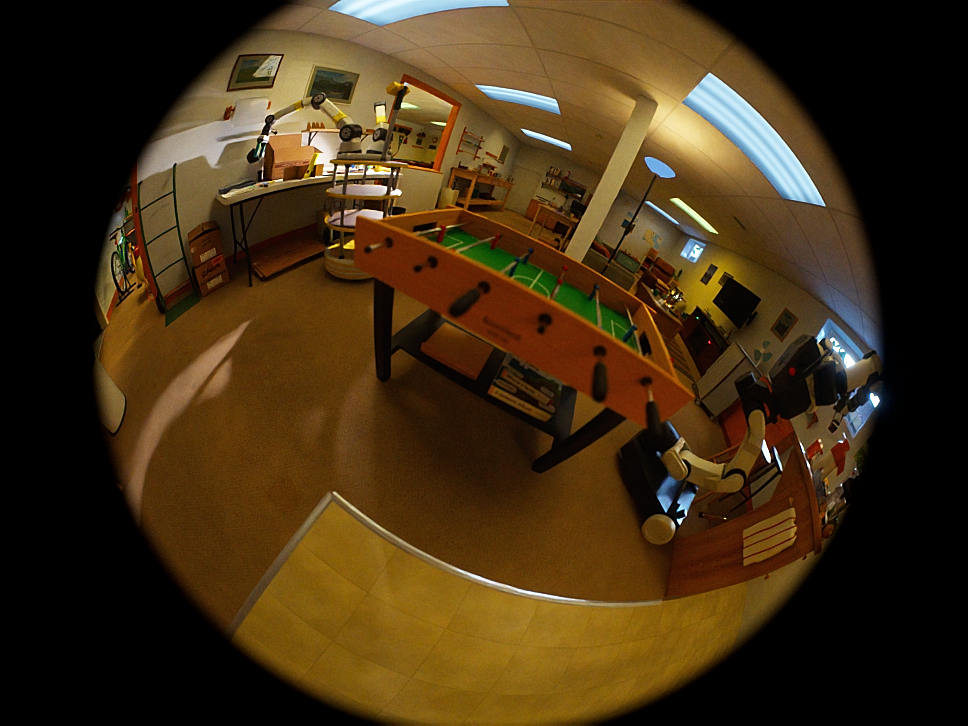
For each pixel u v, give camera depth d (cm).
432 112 369.4
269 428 63.6
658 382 45.7
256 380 73.4
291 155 91.5
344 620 24.3
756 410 48.8
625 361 47.1
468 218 94.6
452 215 89.4
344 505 58.7
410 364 117.6
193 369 51.9
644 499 85.4
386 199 122.4
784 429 77.6
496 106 253.7
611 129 180.9
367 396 95.5
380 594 38.7
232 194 59.8
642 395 49.5
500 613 43.0
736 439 142.1
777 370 41.4
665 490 82.9
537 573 58.7
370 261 61.6
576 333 48.9
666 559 62.7
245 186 73.5
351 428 81.9
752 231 137.4
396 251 55.9
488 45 77.0
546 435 112.1
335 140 141.2
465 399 113.5
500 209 606.8
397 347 99.1
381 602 36.2
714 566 33.0
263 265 119.9
